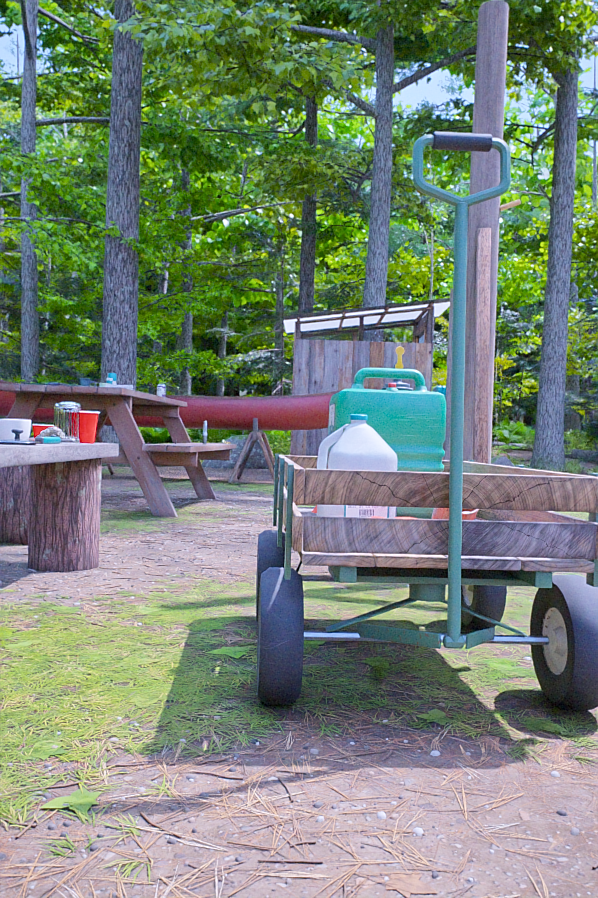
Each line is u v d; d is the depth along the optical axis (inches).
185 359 604.70
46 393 186.90
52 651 69.54
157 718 54.01
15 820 39.55
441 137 52.62
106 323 442.51
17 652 68.75
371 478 52.11
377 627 56.49
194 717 54.29
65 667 64.95
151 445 176.55
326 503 51.98
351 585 104.93
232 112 768.17
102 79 683.33
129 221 440.32
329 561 52.12
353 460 64.64
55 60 762.64
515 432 832.31
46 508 108.54
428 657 71.29
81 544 109.95
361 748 50.07
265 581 56.42
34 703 56.30
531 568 52.92
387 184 497.20
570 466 569.05
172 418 239.55
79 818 40.05
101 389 177.13
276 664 53.55
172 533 153.46
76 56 763.11
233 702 57.61
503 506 52.66
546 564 52.98
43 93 807.95
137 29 366.30
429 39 533.67
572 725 55.43
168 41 475.86
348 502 52.06
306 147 622.50
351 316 392.22
